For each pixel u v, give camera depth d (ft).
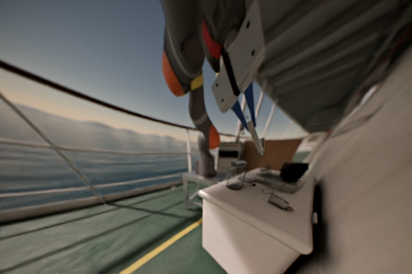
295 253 1.059
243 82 0.983
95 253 2.710
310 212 1.388
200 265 2.463
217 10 0.867
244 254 1.569
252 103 0.999
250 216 1.220
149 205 4.503
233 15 0.885
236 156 6.479
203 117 2.434
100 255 2.663
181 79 1.676
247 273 1.688
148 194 5.373
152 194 5.399
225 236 1.752
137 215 3.899
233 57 0.939
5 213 3.581
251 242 1.376
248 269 1.632
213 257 2.402
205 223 2.093
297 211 1.374
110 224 3.490
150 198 5.029
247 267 1.632
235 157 6.605
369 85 6.764
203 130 2.668
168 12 1.011
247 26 0.862
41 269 2.528
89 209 4.124
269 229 1.087
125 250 2.741
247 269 1.650
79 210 4.064
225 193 1.727
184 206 4.585
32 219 3.694
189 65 1.393
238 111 1.070
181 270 2.361
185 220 3.779
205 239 2.368
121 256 2.620
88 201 4.288
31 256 2.762
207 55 1.008
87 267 2.473
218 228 1.817
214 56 0.975
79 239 3.049
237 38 0.902
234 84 0.981
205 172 3.433
